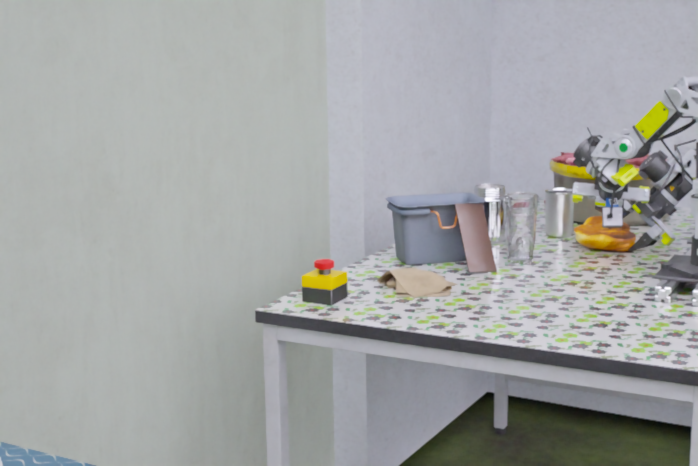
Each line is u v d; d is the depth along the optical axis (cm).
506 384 335.8
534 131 333.1
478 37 325.2
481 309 206.4
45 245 190.0
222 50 230.2
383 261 245.7
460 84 316.6
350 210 273.2
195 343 231.2
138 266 212.5
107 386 207.6
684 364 173.6
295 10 253.7
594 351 180.8
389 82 277.1
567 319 199.0
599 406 339.9
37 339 190.3
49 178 189.3
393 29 276.4
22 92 182.1
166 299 221.1
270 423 213.5
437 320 199.8
